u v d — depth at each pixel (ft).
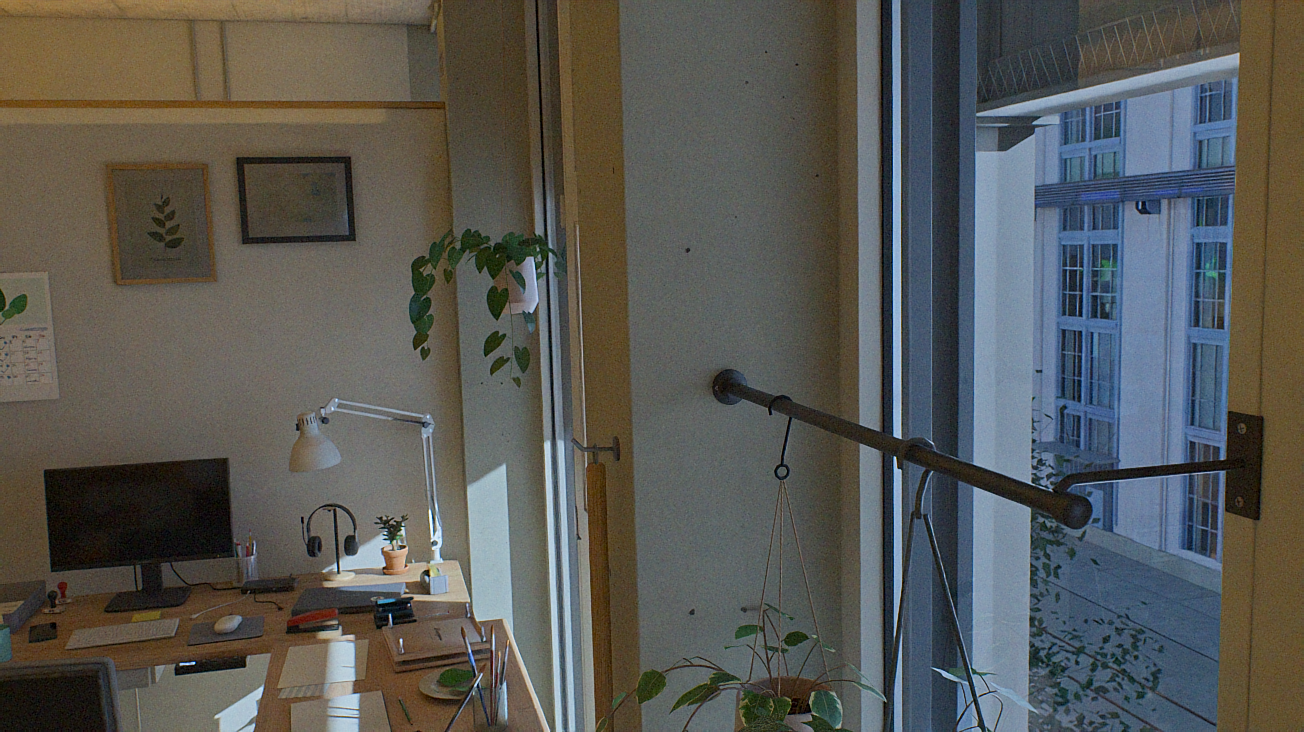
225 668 9.929
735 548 4.498
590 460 5.182
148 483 11.350
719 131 4.292
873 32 4.194
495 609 12.793
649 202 4.253
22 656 10.002
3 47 18.205
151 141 11.622
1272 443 2.364
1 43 18.192
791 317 4.450
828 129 4.402
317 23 19.368
